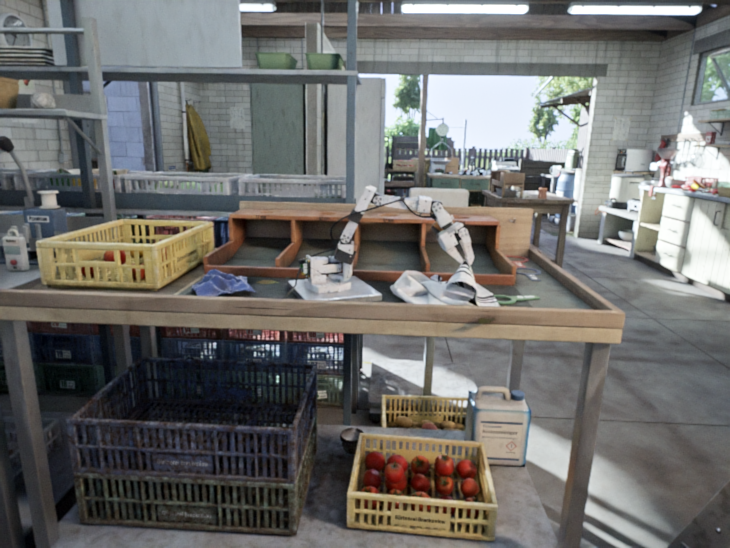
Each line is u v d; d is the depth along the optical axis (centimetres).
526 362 300.0
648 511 177.3
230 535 134.7
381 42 687.9
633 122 695.6
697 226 465.5
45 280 123.9
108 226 150.7
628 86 684.5
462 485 145.8
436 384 251.1
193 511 134.4
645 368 295.1
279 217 155.5
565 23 603.4
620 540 163.8
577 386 270.7
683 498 184.4
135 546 130.3
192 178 183.9
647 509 178.3
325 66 170.6
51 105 154.7
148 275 121.8
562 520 121.8
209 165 691.1
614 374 286.2
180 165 658.3
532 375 282.8
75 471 132.4
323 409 241.7
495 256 153.7
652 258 550.9
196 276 138.7
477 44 681.8
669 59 650.5
